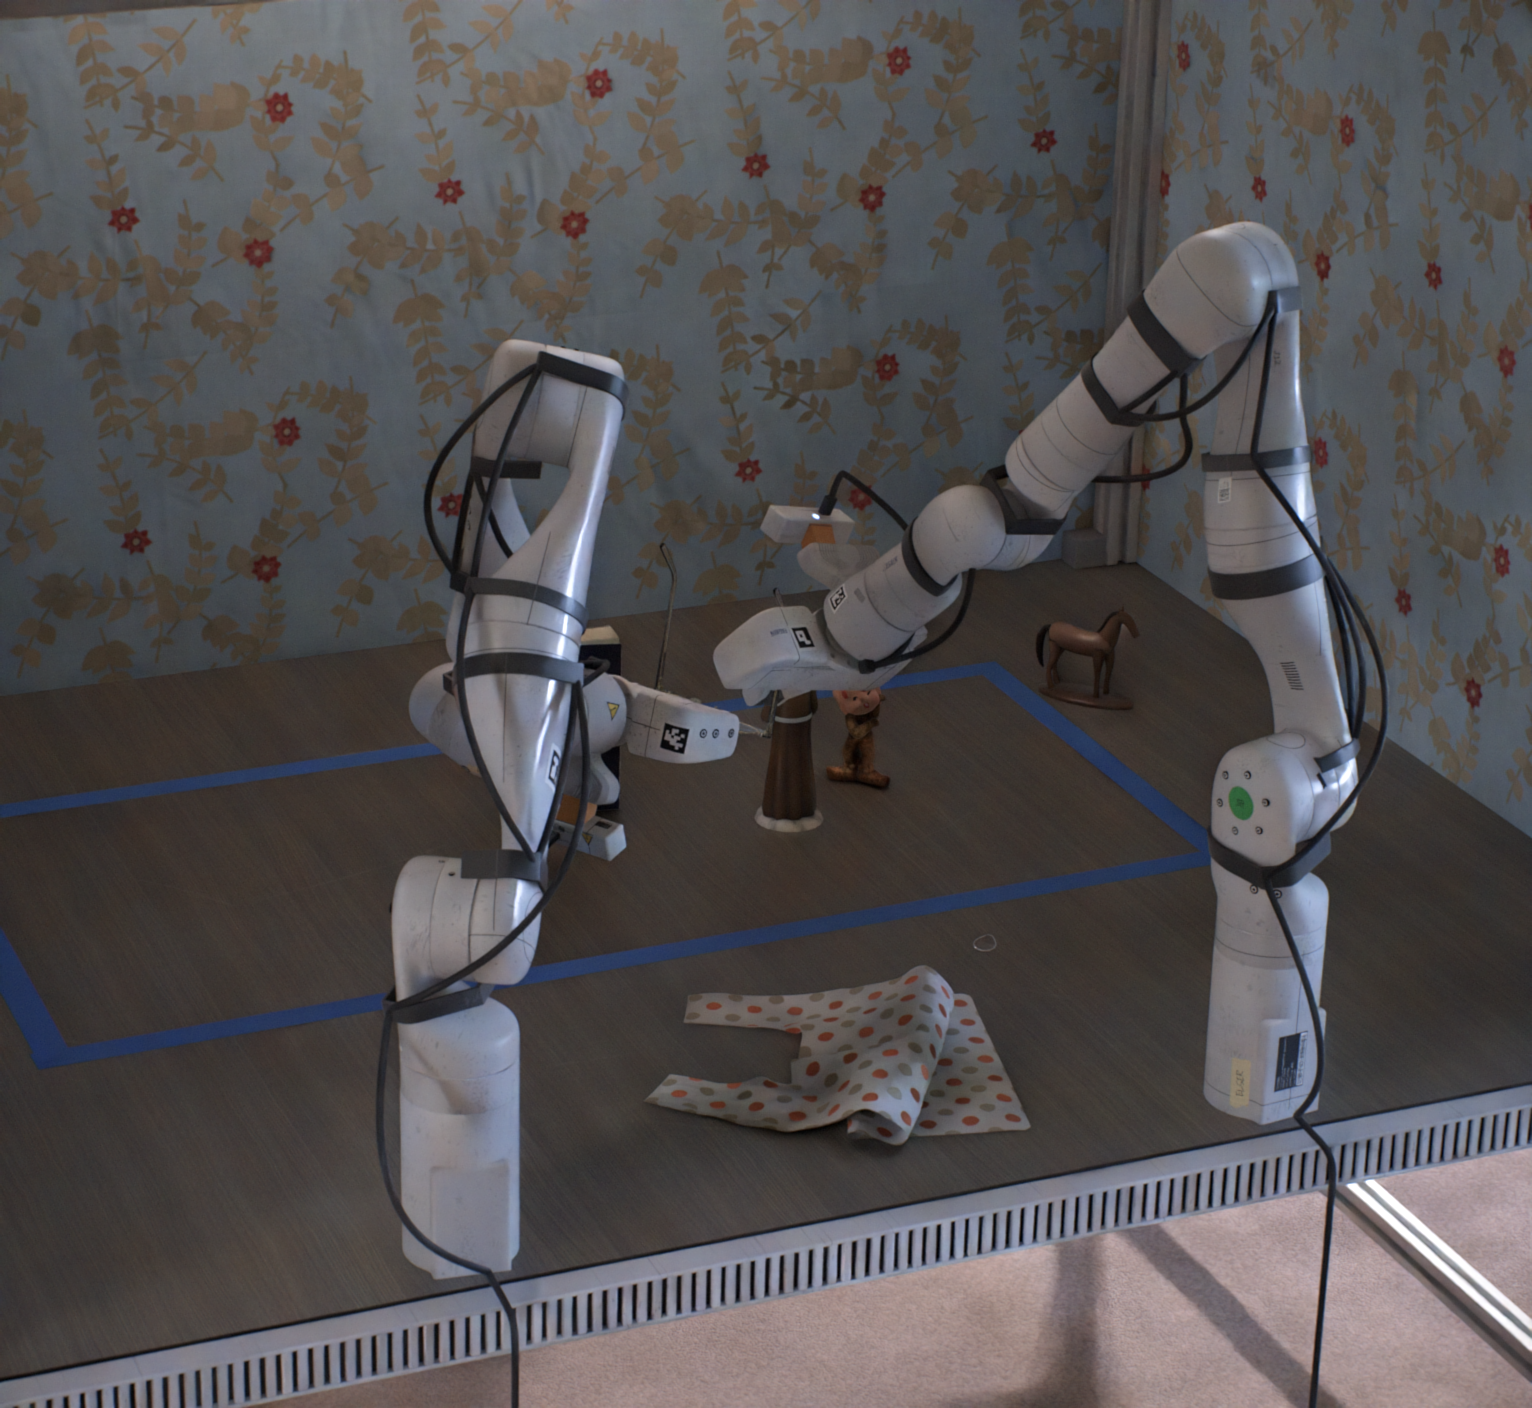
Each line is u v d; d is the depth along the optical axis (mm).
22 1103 3304
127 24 3917
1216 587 3223
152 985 3512
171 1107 3303
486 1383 4223
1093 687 4204
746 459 4372
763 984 3543
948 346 4422
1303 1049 3314
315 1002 3489
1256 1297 4425
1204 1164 3261
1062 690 4194
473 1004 2989
